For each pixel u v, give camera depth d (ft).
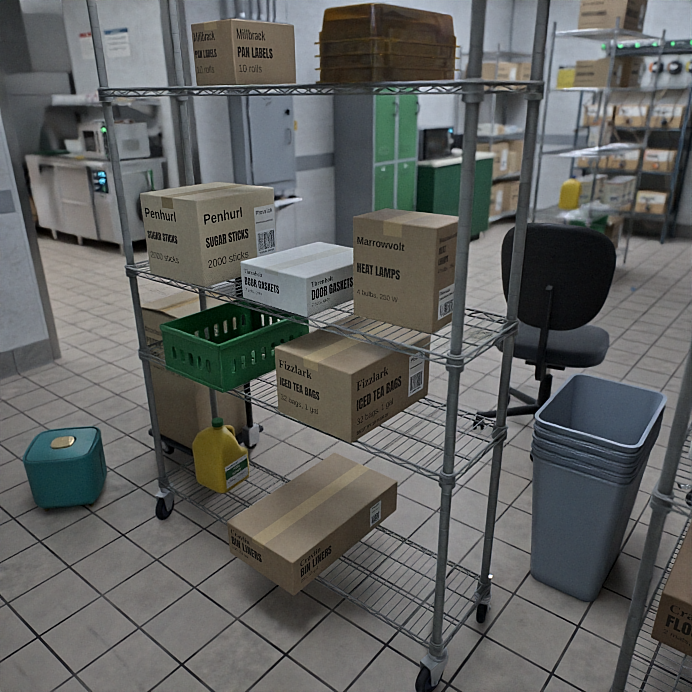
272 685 5.415
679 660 5.618
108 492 8.068
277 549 5.653
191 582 6.567
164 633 5.947
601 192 17.487
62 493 7.505
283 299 4.954
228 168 14.336
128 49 19.558
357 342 5.210
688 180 21.073
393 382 5.125
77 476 7.453
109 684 5.437
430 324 4.449
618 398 6.535
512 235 7.768
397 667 5.574
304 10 14.996
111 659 5.678
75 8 20.684
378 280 4.607
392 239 4.414
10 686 5.427
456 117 21.359
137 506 7.789
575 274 7.614
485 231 23.021
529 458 8.735
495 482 5.303
